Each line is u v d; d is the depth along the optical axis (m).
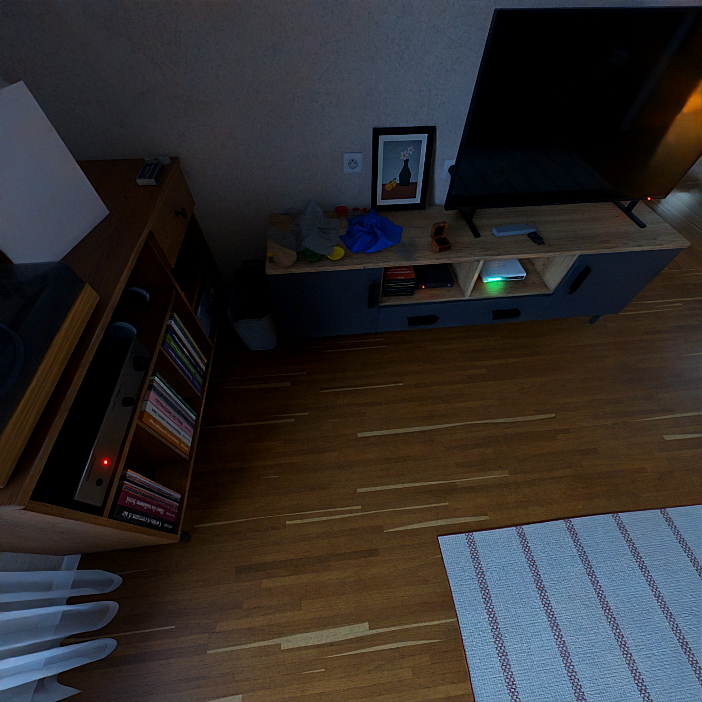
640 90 1.016
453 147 1.290
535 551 1.125
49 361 0.589
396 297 1.426
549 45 0.902
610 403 1.470
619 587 1.068
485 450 1.338
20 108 0.712
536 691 0.925
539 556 1.117
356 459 1.312
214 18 0.933
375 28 0.985
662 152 1.188
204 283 1.480
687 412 1.447
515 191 1.251
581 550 1.128
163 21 0.927
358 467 1.293
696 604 1.044
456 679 0.941
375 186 1.326
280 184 1.336
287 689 0.926
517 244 1.266
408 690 0.927
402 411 1.438
